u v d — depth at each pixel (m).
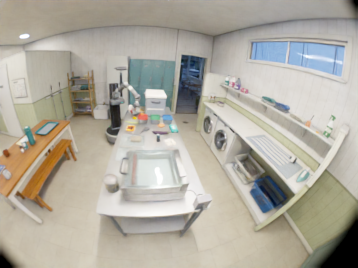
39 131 1.394
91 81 3.528
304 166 0.897
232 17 1.741
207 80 2.868
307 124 0.874
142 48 3.392
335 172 0.454
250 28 1.911
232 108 2.801
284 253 0.444
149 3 1.662
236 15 1.606
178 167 0.773
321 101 0.772
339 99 0.512
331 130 0.564
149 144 1.347
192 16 2.143
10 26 0.842
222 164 2.193
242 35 2.209
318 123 0.816
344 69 0.398
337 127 0.537
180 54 3.611
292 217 0.816
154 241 0.942
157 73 3.344
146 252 0.801
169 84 3.520
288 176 0.818
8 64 1.195
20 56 1.255
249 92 2.238
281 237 0.676
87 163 1.931
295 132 1.182
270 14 1.115
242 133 1.699
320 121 0.787
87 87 3.337
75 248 0.611
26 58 1.343
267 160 1.120
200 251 0.817
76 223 0.910
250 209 1.228
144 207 0.676
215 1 1.332
